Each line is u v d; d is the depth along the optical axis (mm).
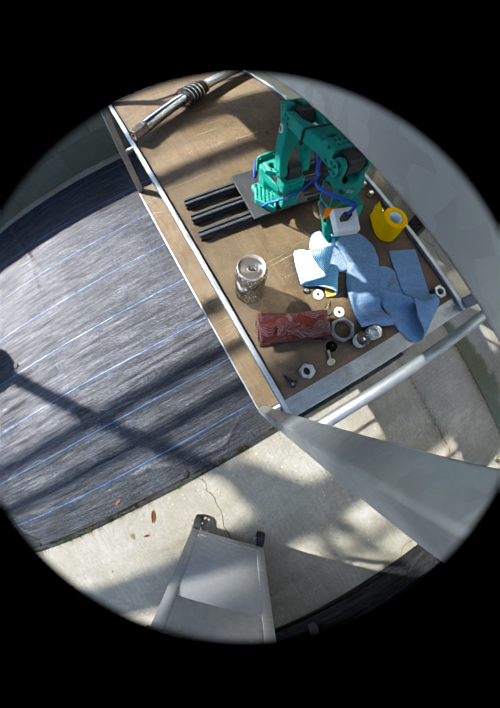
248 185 598
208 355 1261
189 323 1290
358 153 311
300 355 551
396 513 93
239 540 1113
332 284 556
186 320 1293
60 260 1355
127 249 1364
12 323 1290
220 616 588
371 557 1093
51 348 1264
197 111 684
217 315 1095
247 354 1066
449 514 61
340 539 1112
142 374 1244
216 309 1100
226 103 692
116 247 1367
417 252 599
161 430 1198
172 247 1152
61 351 1262
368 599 1048
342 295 576
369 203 623
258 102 693
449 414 1214
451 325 1298
